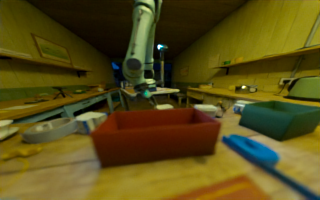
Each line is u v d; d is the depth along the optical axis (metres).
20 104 0.672
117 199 0.119
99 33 1.731
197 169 0.157
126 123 0.244
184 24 1.499
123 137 0.145
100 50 2.656
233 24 1.245
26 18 1.016
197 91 1.309
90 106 2.048
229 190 0.109
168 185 0.134
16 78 0.898
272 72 0.896
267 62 0.934
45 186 0.135
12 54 0.771
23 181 0.143
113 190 0.129
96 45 2.292
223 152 0.194
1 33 0.824
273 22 0.870
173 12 1.233
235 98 0.761
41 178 0.147
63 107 0.737
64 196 0.123
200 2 1.082
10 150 0.210
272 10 0.871
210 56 1.713
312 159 0.173
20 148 0.216
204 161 0.173
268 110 0.236
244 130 0.277
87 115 0.289
